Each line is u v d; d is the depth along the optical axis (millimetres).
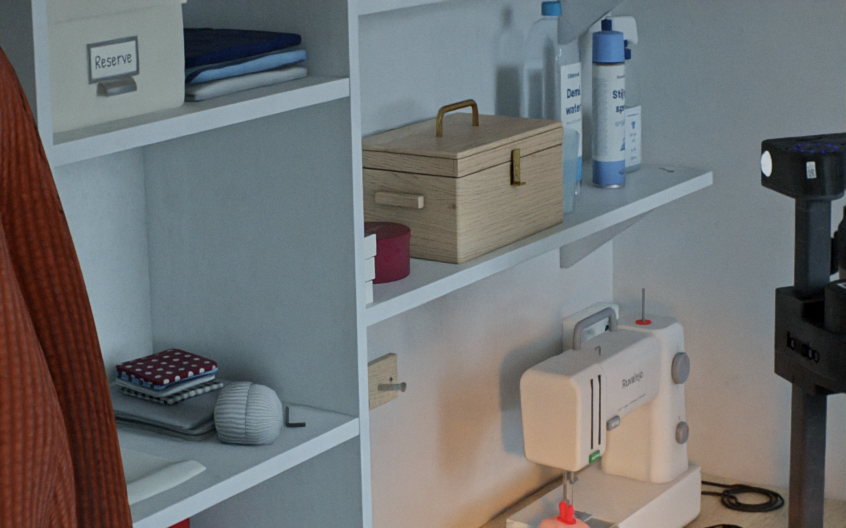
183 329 2228
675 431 2928
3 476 668
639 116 3074
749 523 2960
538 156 2628
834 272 2307
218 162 2143
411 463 2821
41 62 1611
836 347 2117
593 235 3094
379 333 2718
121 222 2200
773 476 3171
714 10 3093
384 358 2712
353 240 2032
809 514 2254
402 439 2794
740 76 3083
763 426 3167
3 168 709
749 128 3089
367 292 2292
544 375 2698
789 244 3077
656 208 3232
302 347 2108
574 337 2808
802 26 2993
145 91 1788
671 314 3249
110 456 726
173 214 2205
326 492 2123
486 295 2959
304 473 2140
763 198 3094
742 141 3101
